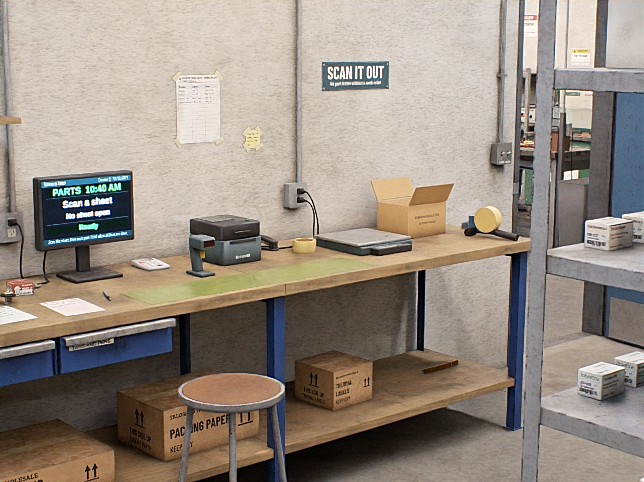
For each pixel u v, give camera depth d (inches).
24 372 136.53
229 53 183.88
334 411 183.59
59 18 163.29
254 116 189.05
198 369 188.89
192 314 186.47
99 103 169.57
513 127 233.35
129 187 167.17
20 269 158.00
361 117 205.01
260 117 189.91
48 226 159.35
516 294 199.36
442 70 217.12
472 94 223.69
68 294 153.73
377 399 189.81
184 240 183.32
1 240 160.45
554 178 368.75
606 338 266.44
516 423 203.81
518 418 203.98
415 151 215.41
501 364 241.88
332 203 203.35
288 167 195.45
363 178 207.49
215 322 189.83
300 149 195.19
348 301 209.43
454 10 216.95
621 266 67.82
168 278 164.31
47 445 154.37
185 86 179.10
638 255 71.33
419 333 219.59
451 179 223.17
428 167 218.38
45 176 165.44
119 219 166.82
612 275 67.79
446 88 218.56
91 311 144.04
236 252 174.35
